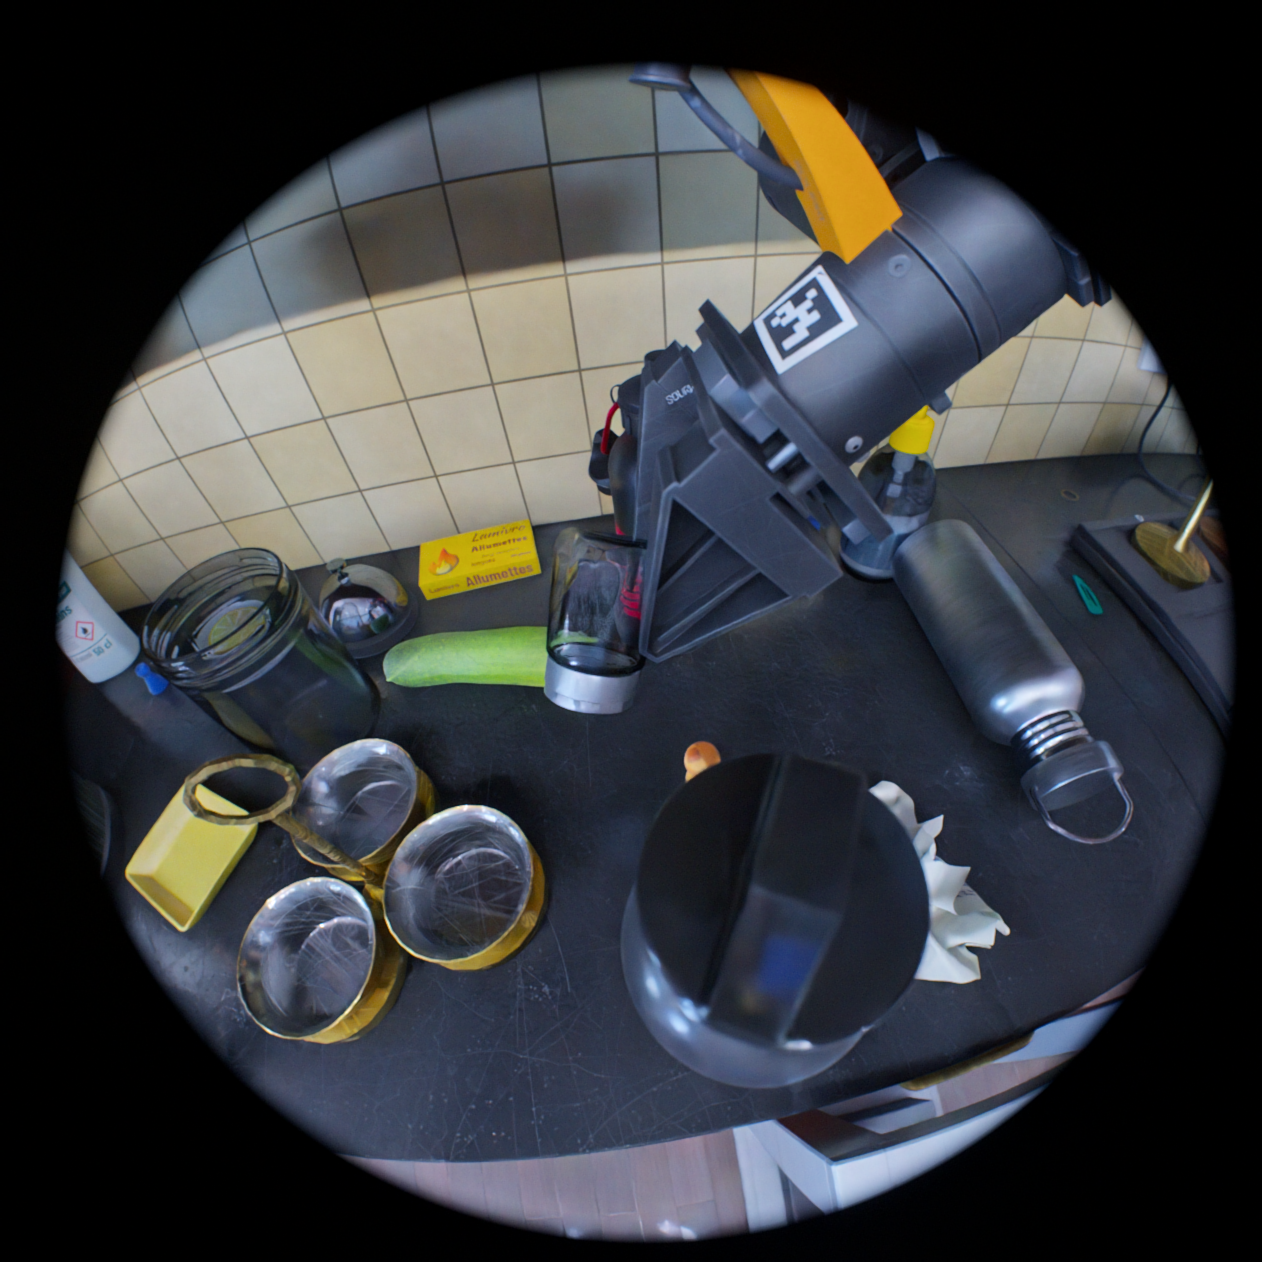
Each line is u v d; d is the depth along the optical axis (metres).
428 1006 0.261
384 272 0.338
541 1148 0.216
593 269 0.364
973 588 0.340
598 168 0.313
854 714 0.363
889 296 0.134
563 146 0.298
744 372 0.138
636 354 0.419
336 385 0.392
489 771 0.353
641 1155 0.815
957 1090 0.827
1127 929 0.250
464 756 0.362
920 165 0.142
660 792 0.335
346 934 0.278
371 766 0.332
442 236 0.328
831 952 0.085
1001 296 0.127
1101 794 0.306
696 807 0.104
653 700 0.382
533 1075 0.238
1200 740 0.319
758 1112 0.222
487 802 0.338
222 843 0.321
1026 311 0.133
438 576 0.461
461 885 0.295
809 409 0.154
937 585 0.361
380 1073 0.238
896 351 0.141
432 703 0.394
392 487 0.471
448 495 0.488
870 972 0.082
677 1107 0.226
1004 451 0.550
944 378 0.149
